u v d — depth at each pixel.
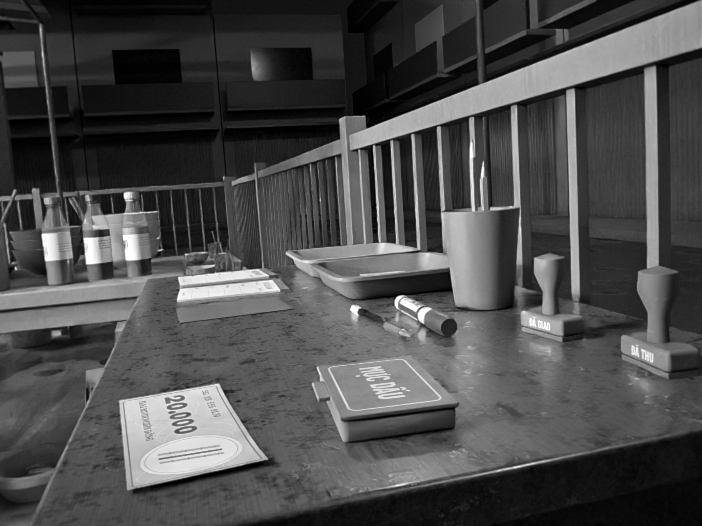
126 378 0.461
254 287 0.855
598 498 0.293
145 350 0.544
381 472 0.282
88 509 0.264
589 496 0.291
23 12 3.993
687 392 0.355
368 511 0.262
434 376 0.418
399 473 0.280
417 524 0.269
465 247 0.609
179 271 1.480
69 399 2.927
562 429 0.316
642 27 0.577
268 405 0.382
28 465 1.632
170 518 0.253
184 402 0.395
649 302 0.395
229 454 0.310
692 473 0.306
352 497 0.262
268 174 3.231
